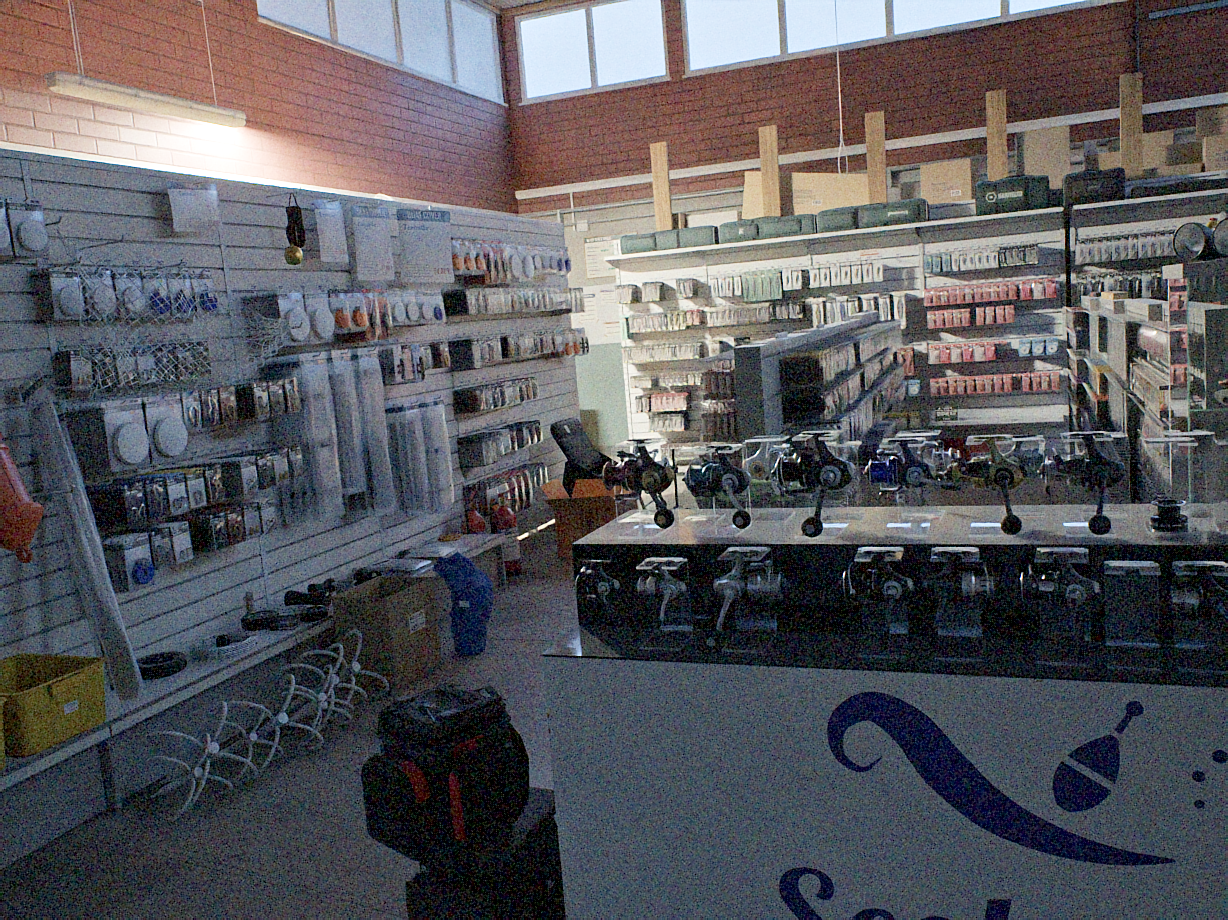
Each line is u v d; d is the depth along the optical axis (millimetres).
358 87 8901
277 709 4398
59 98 6153
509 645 5037
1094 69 9464
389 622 4514
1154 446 2039
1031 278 8244
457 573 4898
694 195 10827
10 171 3768
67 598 3930
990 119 8272
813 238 8671
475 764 2297
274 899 2920
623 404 11545
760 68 10486
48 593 3856
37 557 3818
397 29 9541
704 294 9189
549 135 11377
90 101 6354
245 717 4221
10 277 3753
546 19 11266
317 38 8382
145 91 5431
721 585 2182
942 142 9974
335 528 5451
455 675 4666
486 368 6991
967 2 9807
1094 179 7757
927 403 8706
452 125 10346
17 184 3791
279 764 3848
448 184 10239
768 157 8919
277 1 8080
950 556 2016
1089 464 2084
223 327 4359
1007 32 9664
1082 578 1935
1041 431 8387
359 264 5531
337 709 4072
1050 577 1948
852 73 10188
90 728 3518
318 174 8360
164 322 4404
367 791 2367
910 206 8253
